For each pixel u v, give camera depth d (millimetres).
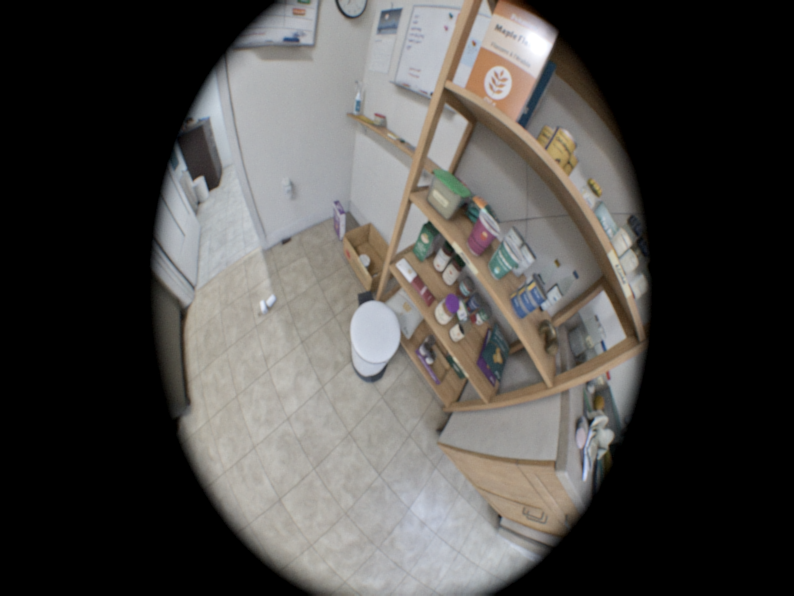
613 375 295
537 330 450
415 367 1113
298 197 1106
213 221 938
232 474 335
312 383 823
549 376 360
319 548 349
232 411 505
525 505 333
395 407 932
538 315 501
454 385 1033
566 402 284
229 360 621
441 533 551
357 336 659
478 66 243
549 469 210
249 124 480
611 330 304
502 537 454
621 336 258
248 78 316
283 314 937
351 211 1662
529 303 382
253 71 313
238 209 1143
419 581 341
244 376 638
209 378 491
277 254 1122
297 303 1016
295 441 622
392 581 327
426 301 771
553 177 238
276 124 619
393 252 773
